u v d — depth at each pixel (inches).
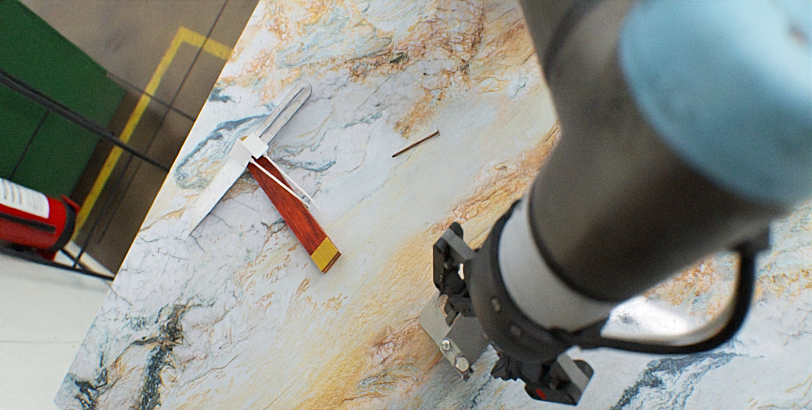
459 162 16.83
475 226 16.01
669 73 3.36
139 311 17.59
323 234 16.36
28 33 48.40
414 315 15.50
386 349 15.35
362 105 18.36
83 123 40.33
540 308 6.85
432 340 15.15
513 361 10.44
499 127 16.93
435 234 16.20
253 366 16.06
